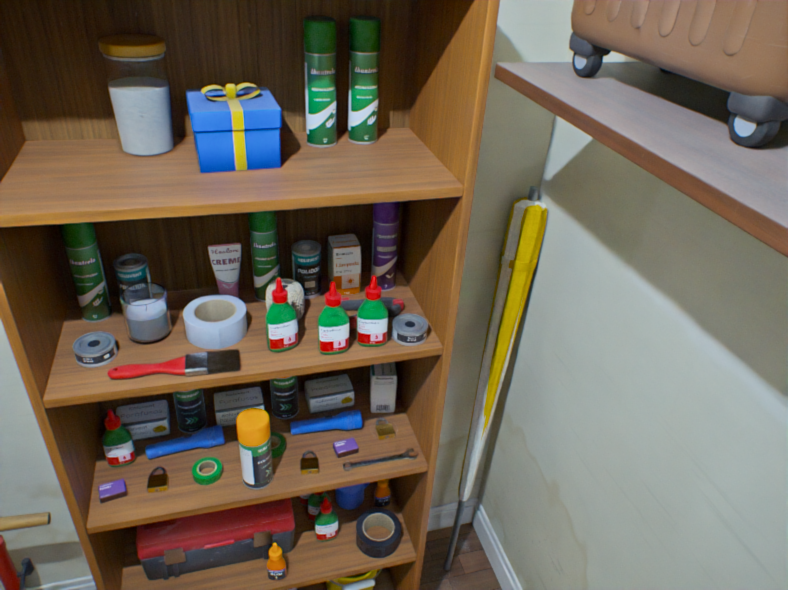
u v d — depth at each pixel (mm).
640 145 628
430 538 2047
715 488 1014
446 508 2035
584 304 1328
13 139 1010
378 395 1474
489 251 1519
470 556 1999
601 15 767
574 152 1305
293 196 946
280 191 960
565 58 1297
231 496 1279
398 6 1123
